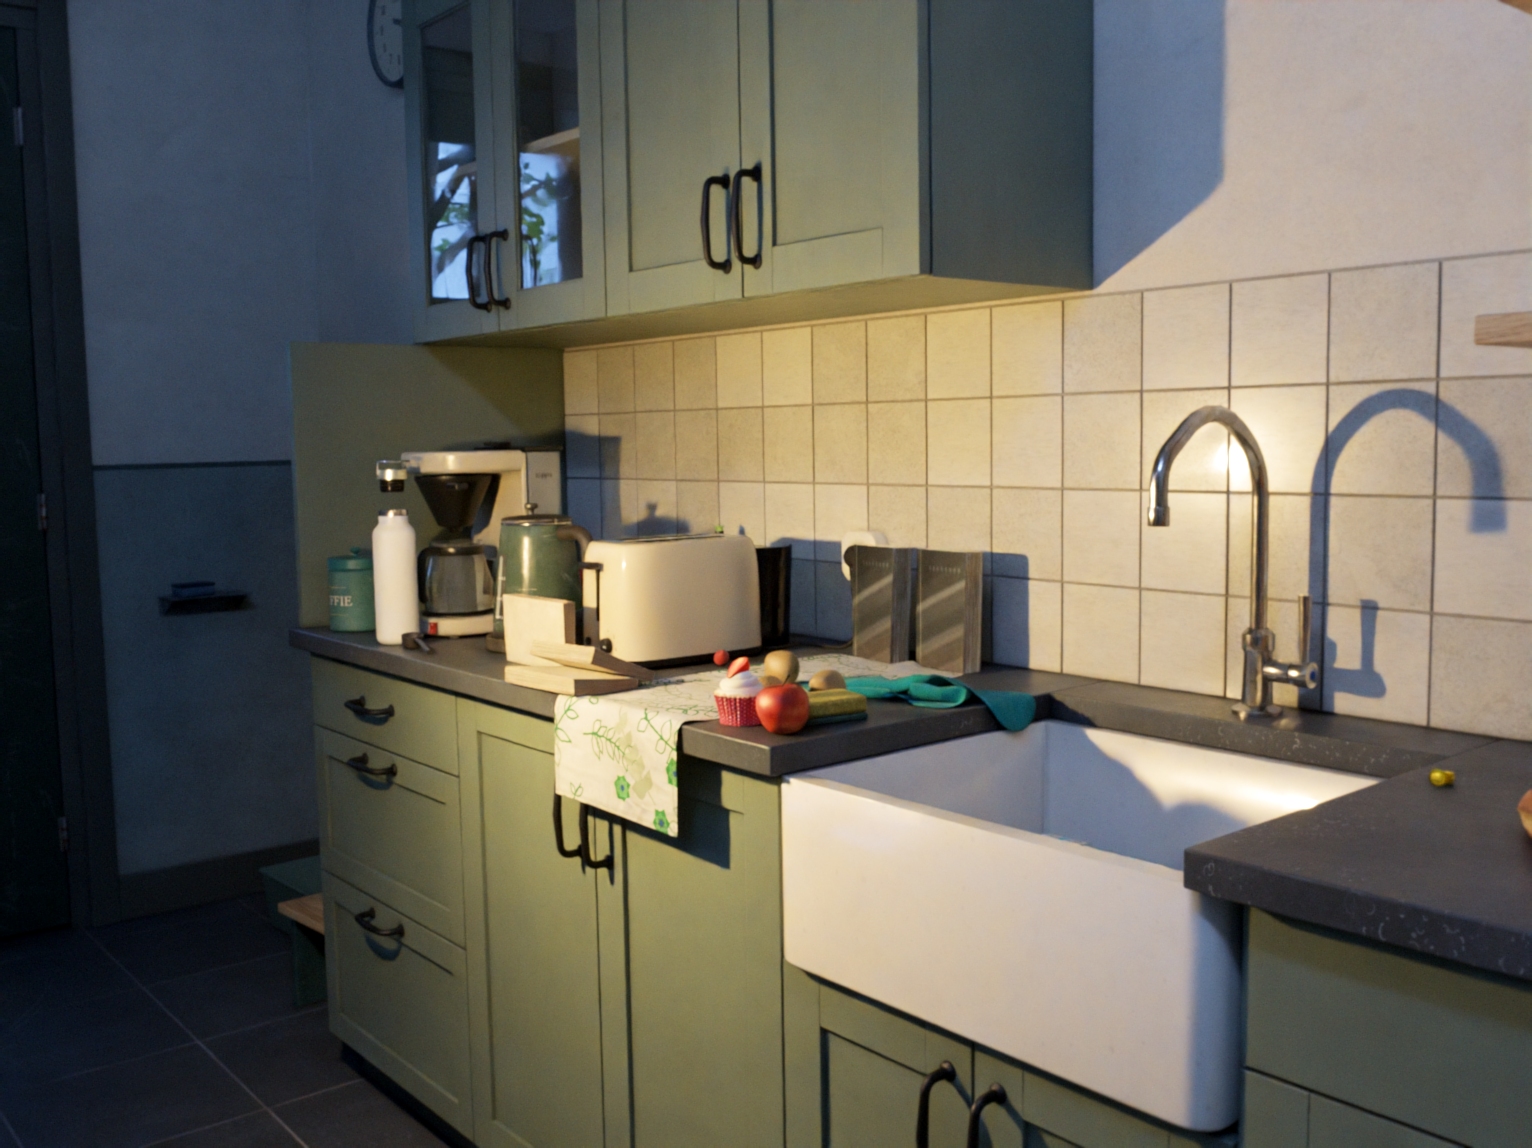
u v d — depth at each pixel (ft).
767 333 8.175
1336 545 5.589
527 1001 7.135
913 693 6.021
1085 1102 4.366
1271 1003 3.839
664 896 6.115
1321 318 5.566
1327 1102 3.730
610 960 6.445
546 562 7.646
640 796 5.890
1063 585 6.670
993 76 5.919
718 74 6.619
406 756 7.956
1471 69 5.076
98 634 12.104
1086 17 6.276
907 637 7.093
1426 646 5.338
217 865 12.870
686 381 8.811
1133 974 4.101
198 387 12.556
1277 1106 3.847
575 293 7.706
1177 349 6.079
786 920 5.328
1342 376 5.514
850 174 6.027
